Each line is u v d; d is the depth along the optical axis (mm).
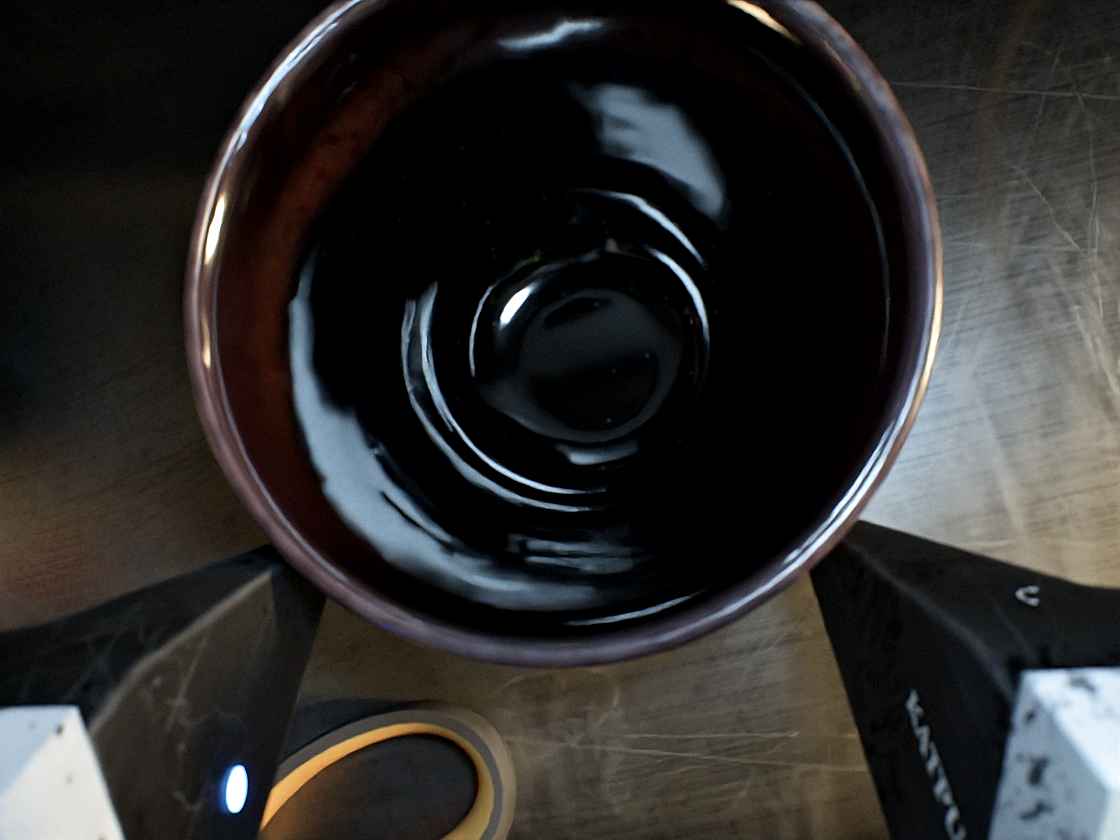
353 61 108
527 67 121
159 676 73
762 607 155
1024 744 60
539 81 124
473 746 145
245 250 108
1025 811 60
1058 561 149
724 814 152
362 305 133
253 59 180
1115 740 53
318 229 120
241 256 107
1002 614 73
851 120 98
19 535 176
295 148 110
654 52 115
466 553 117
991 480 152
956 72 161
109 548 173
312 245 119
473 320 153
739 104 114
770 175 120
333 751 150
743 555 97
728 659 154
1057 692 58
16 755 56
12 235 184
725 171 129
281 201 112
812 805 150
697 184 136
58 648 75
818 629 153
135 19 185
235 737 87
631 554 121
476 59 118
